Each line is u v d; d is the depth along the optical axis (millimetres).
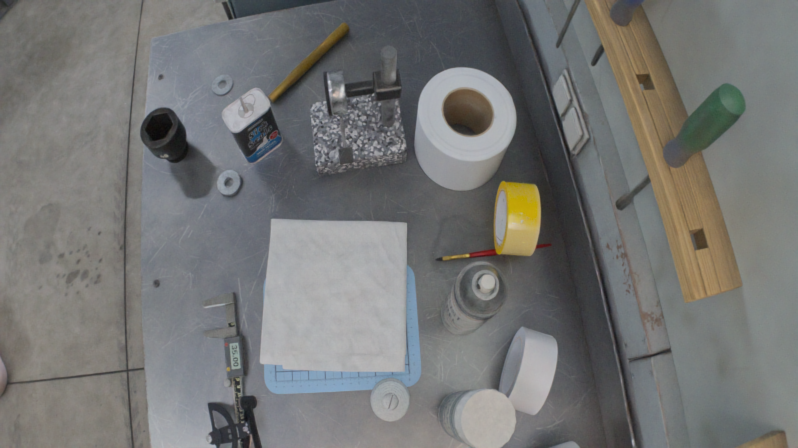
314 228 765
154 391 691
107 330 1589
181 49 868
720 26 370
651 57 462
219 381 700
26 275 1632
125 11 1997
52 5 2019
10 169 1759
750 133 360
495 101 724
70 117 1832
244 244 761
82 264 1654
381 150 769
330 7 899
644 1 477
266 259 755
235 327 715
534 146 824
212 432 670
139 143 1800
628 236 596
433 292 748
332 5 901
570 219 738
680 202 416
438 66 865
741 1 337
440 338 729
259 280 746
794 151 313
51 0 2030
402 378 707
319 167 767
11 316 1583
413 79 855
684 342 500
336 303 732
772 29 311
